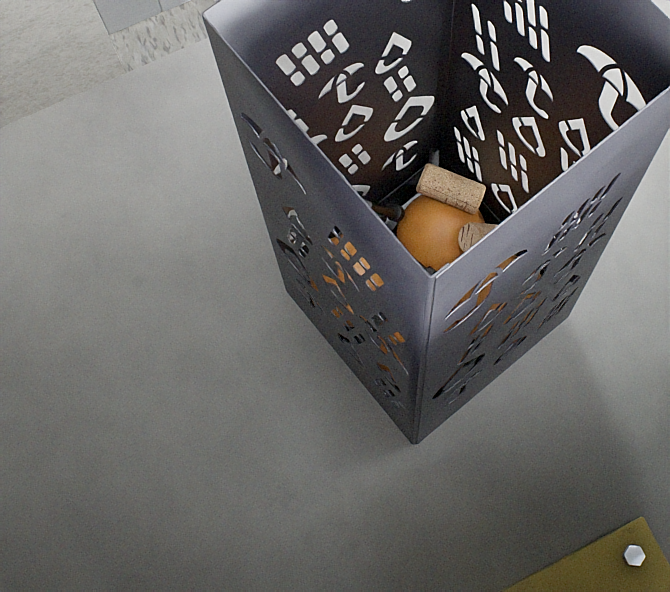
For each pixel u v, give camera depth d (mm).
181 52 1110
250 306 1024
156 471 975
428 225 975
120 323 1019
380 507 965
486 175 962
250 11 608
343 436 985
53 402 995
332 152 846
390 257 571
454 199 969
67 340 1014
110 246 1043
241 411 992
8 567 948
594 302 1025
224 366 1006
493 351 857
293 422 989
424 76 855
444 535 957
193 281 1032
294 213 1054
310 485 971
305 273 855
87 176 1067
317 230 695
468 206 969
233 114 681
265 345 1012
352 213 580
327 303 860
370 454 980
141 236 1047
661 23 584
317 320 976
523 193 915
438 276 531
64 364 1007
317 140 1078
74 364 1007
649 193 1060
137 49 1112
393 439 984
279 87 702
